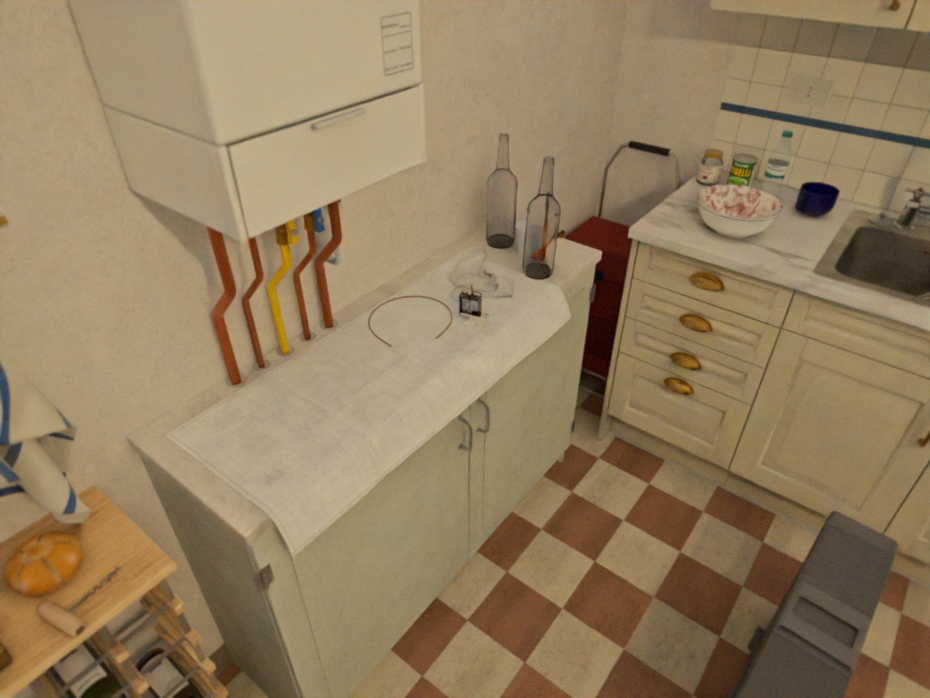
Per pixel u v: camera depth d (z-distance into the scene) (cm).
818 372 172.8
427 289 160.7
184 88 77.7
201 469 111.9
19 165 88.6
